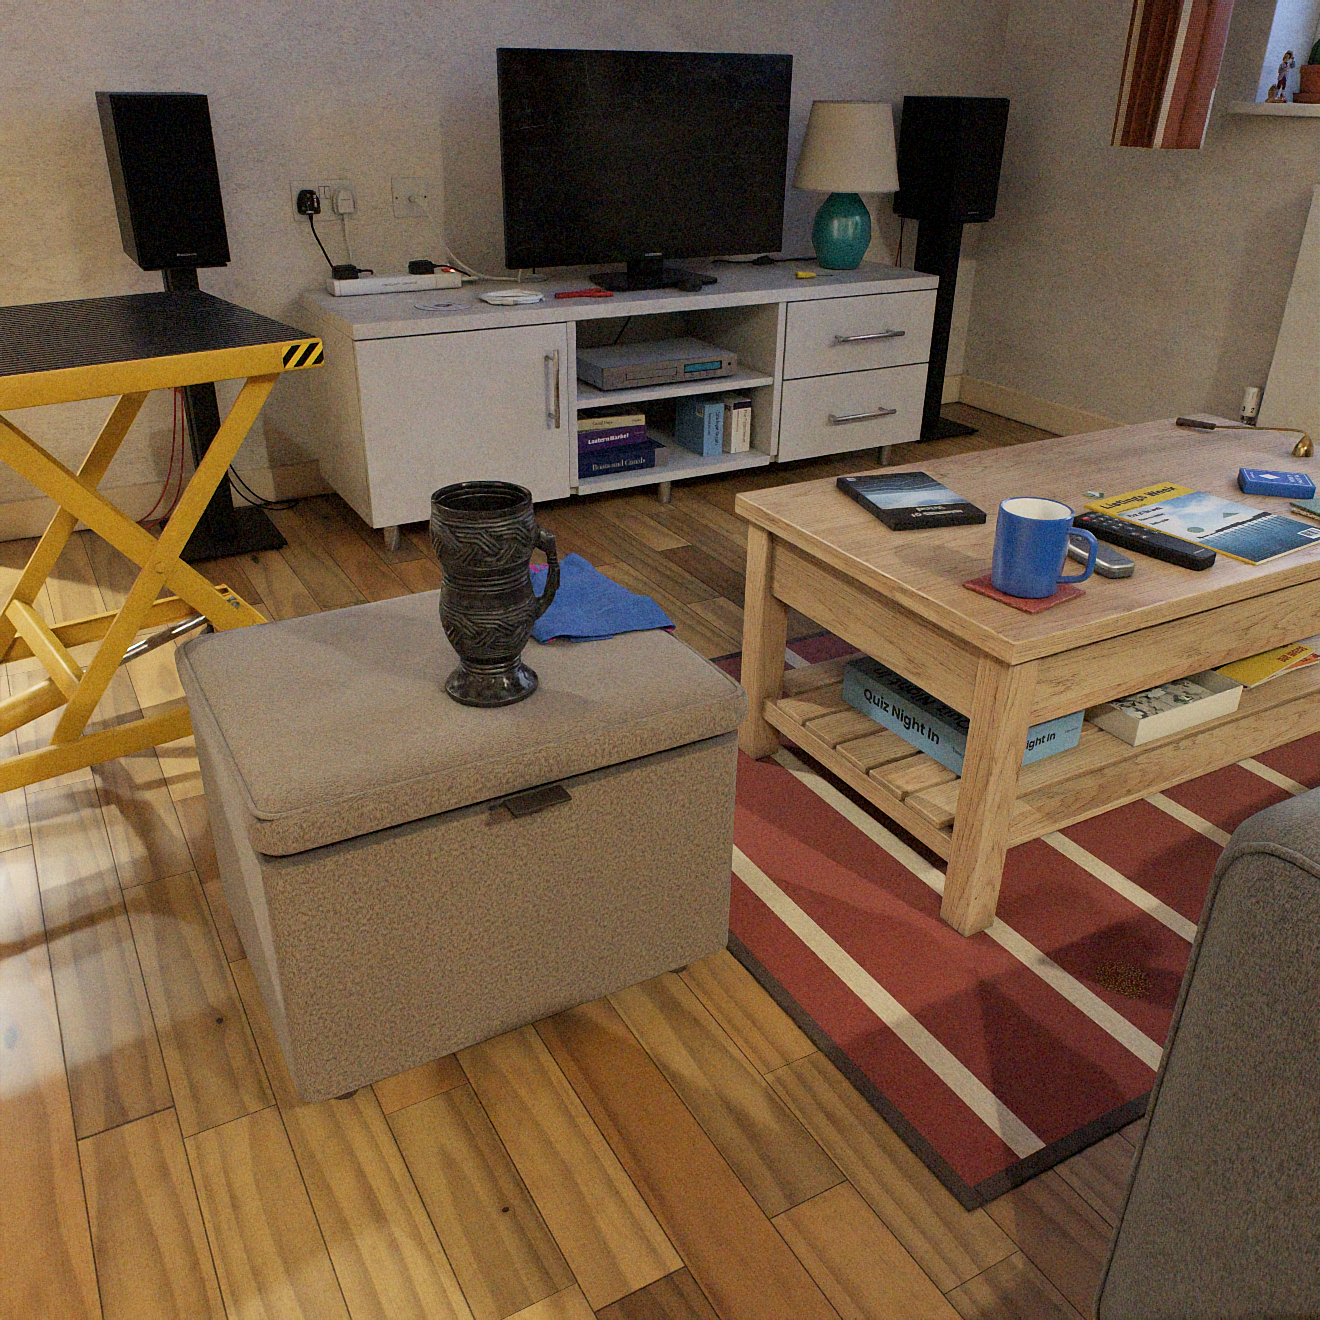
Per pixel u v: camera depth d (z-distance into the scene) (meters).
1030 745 1.575
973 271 3.656
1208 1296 0.728
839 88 3.172
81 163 2.393
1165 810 1.708
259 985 1.278
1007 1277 1.047
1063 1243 1.078
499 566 1.082
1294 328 2.730
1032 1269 1.054
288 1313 1.007
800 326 2.816
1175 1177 0.732
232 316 1.654
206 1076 1.240
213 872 1.552
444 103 2.691
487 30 2.673
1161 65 2.611
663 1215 1.098
